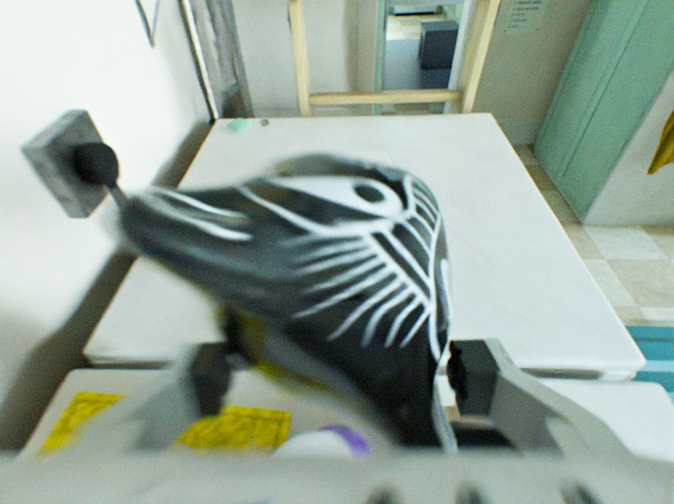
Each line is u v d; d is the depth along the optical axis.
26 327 0.490
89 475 0.070
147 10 0.778
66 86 0.558
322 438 0.166
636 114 1.659
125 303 0.532
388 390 0.098
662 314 1.632
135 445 0.087
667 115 1.625
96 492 0.066
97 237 0.623
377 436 0.105
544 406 0.091
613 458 0.070
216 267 0.080
